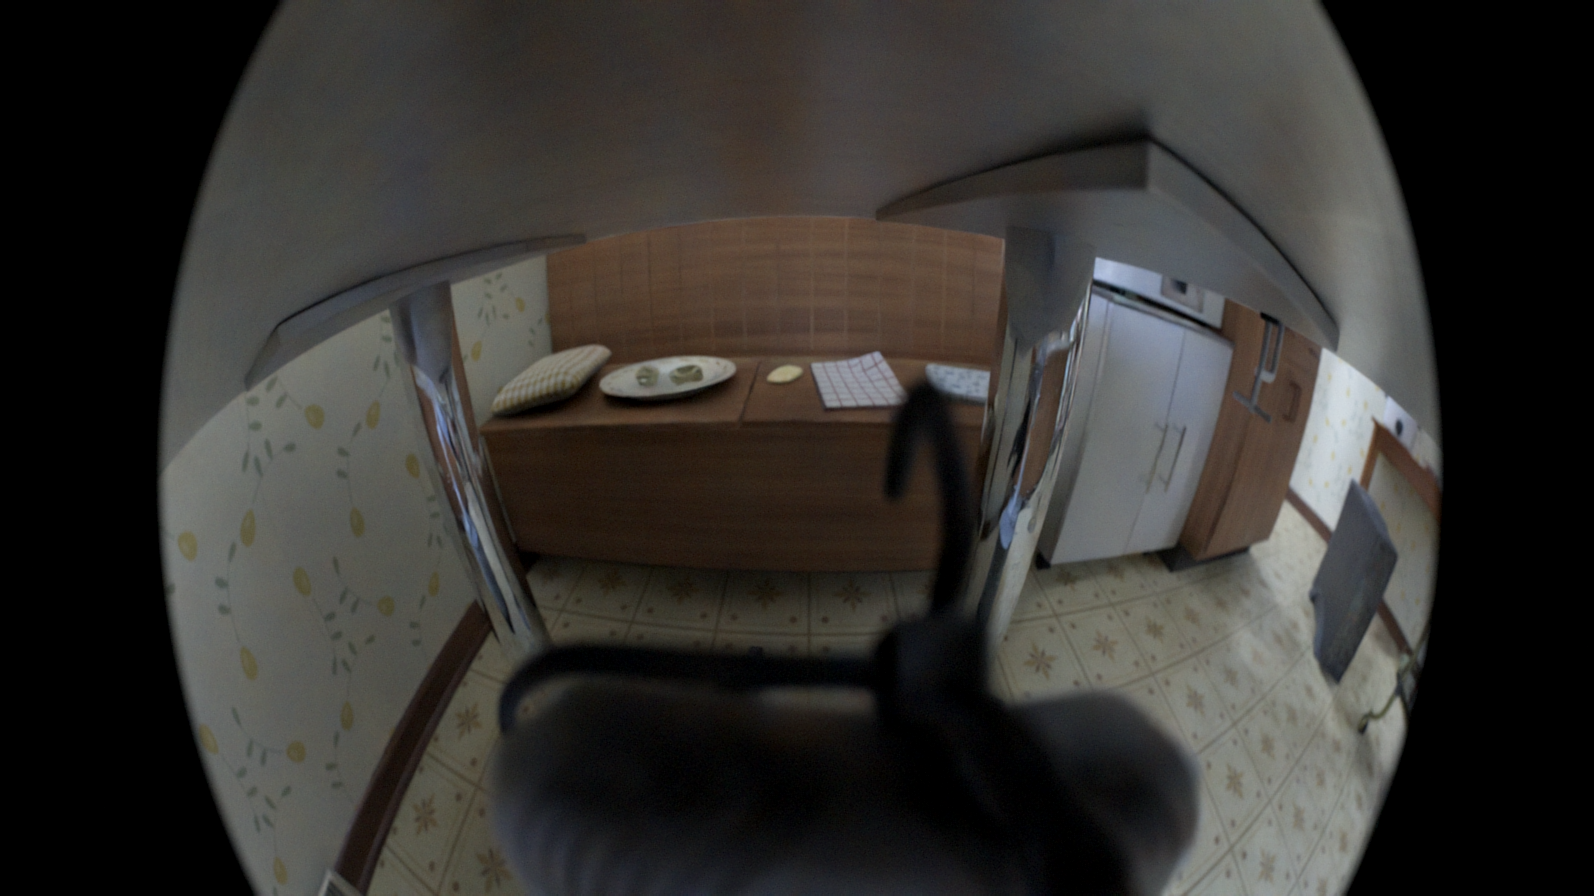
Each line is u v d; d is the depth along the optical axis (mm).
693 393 853
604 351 976
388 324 458
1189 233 65
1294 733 281
